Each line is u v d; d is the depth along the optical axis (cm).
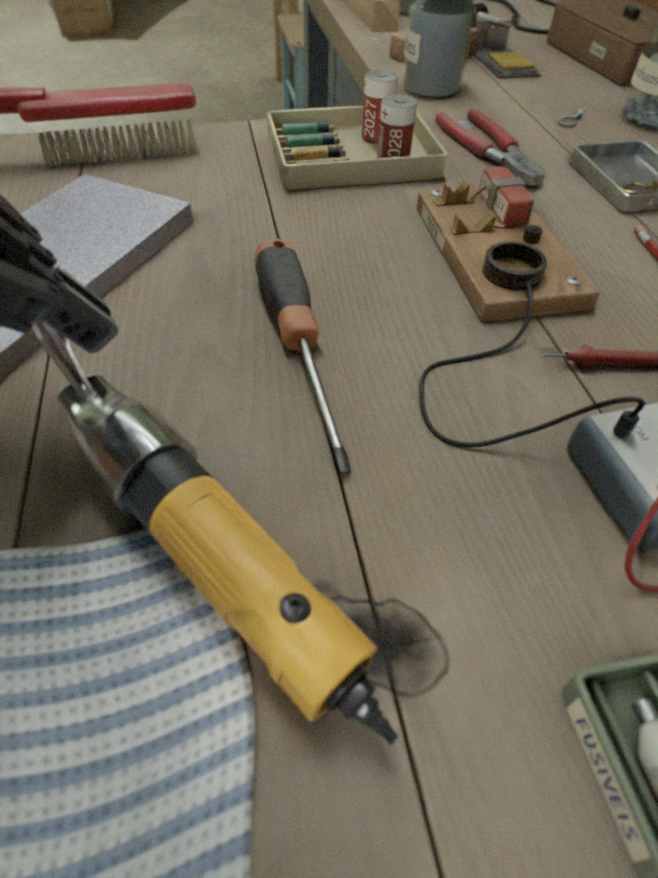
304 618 24.2
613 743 24.3
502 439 34.7
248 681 26.2
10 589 28.9
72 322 29.9
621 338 42.6
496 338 42.4
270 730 25.1
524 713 25.7
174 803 23.1
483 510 32.6
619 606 29.0
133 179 57.2
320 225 52.2
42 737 24.6
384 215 53.5
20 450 34.8
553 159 61.7
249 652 27.2
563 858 22.3
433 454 35.2
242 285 46.1
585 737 24.3
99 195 51.4
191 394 38.1
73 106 54.5
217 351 40.9
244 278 46.7
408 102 54.6
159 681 26.2
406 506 32.7
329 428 35.1
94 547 30.5
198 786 23.5
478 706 25.8
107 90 56.0
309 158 58.4
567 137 65.4
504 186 49.1
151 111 56.5
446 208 50.9
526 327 41.4
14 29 368.4
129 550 30.4
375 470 34.3
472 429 36.6
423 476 34.1
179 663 26.7
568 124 66.8
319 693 22.5
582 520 32.3
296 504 32.7
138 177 57.5
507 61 77.9
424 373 39.3
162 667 26.6
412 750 24.7
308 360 38.5
